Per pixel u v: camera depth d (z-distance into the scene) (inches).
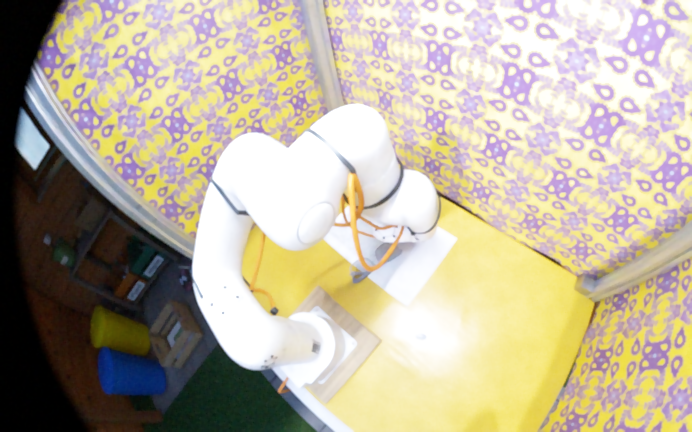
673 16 3.91
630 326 11.01
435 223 13.70
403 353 16.35
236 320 7.52
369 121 7.99
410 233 14.18
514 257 21.32
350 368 15.04
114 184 6.95
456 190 23.73
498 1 9.07
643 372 7.17
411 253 21.73
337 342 14.46
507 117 14.20
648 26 5.13
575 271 19.52
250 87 15.60
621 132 9.52
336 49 18.84
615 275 15.11
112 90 5.31
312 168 6.79
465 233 22.97
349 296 19.16
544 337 16.53
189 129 12.44
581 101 10.08
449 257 21.49
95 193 20.59
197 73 10.82
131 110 7.34
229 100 14.49
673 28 4.26
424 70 15.45
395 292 19.50
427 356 16.21
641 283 12.66
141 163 9.49
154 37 6.43
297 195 6.41
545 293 18.98
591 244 16.28
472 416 12.93
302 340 11.00
